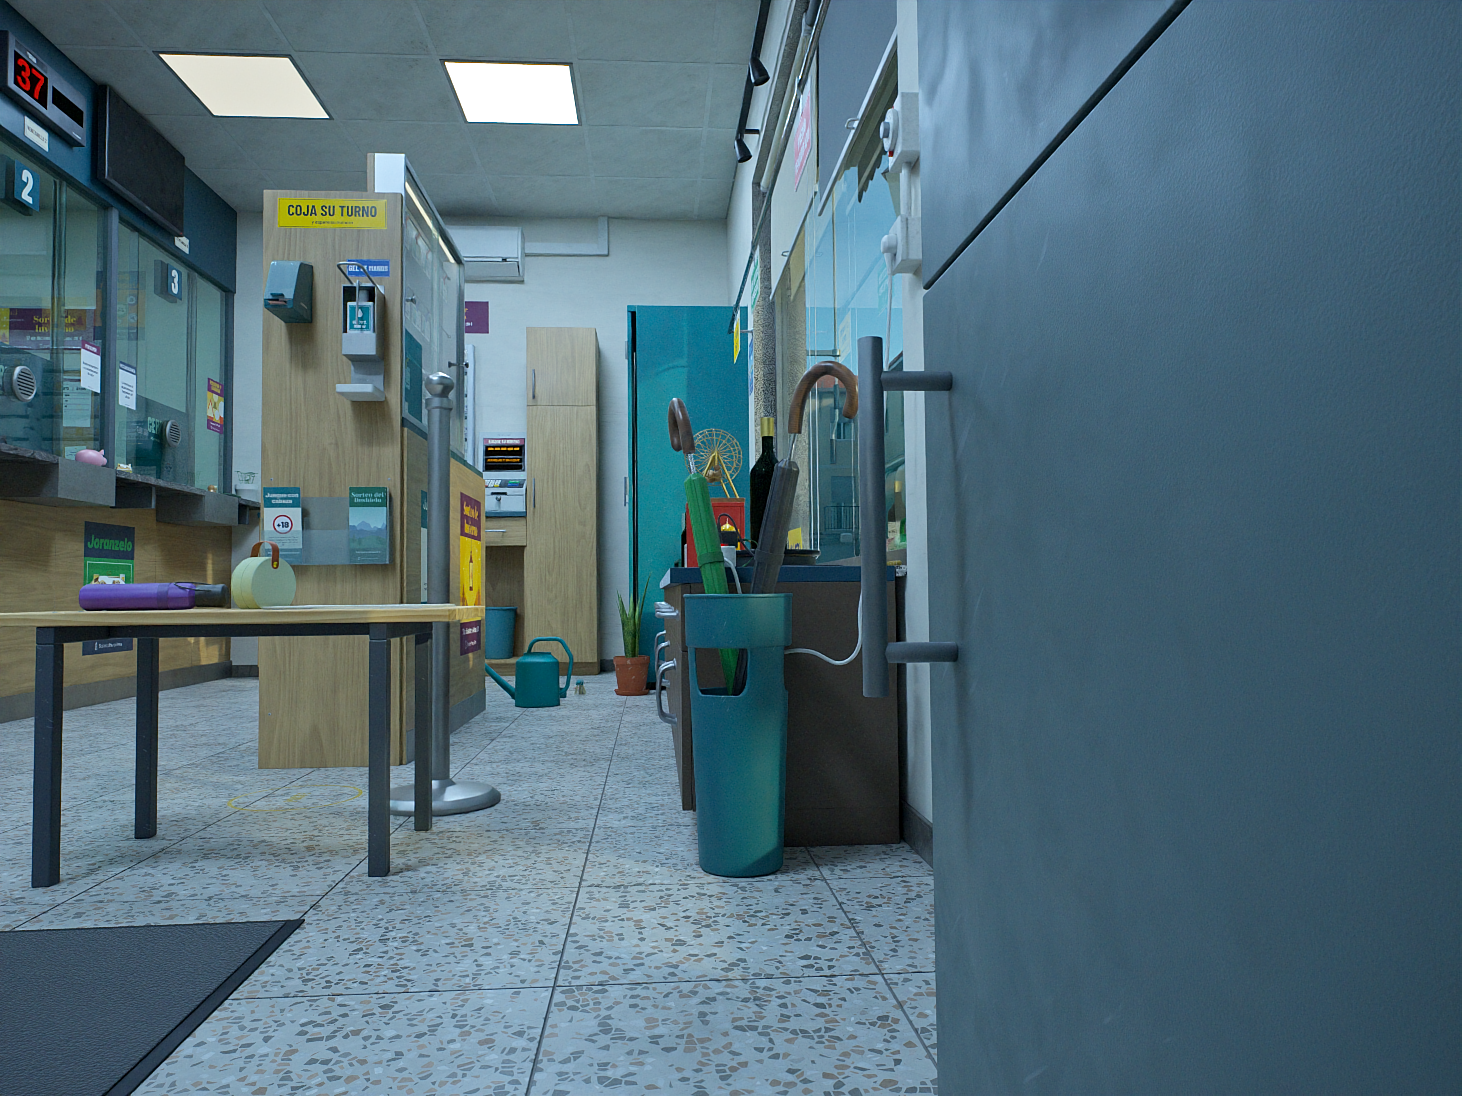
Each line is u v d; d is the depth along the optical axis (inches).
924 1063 38.49
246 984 47.04
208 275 218.49
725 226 241.03
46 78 156.20
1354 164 7.72
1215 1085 9.74
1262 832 8.96
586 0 151.22
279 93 177.68
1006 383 15.33
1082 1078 12.78
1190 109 10.06
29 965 49.03
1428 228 6.99
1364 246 7.62
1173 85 10.38
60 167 163.11
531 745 120.39
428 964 49.35
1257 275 8.97
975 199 16.73
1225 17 9.44
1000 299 15.57
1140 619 11.17
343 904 59.09
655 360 189.03
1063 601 13.26
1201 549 9.92
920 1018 42.54
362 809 85.31
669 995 45.24
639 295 238.76
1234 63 9.30
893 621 72.48
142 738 76.01
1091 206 12.33
